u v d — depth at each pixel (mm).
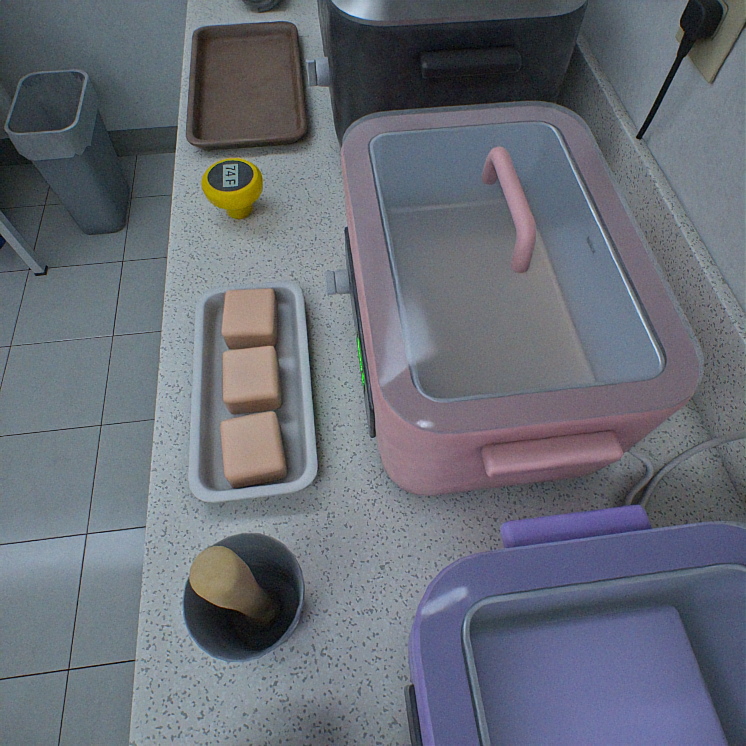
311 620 469
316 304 639
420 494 505
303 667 451
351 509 518
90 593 1317
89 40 1752
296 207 719
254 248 682
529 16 572
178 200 723
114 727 1181
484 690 372
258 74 862
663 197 593
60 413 1556
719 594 364
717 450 550
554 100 677
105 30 1733
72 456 1492
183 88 847
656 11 598
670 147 599
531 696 371
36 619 1287
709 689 388
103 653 1252
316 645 460
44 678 1226
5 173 2055
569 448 390
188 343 610
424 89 624
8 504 1424
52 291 1776
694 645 400
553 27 583
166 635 462
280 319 624
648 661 382
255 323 579
